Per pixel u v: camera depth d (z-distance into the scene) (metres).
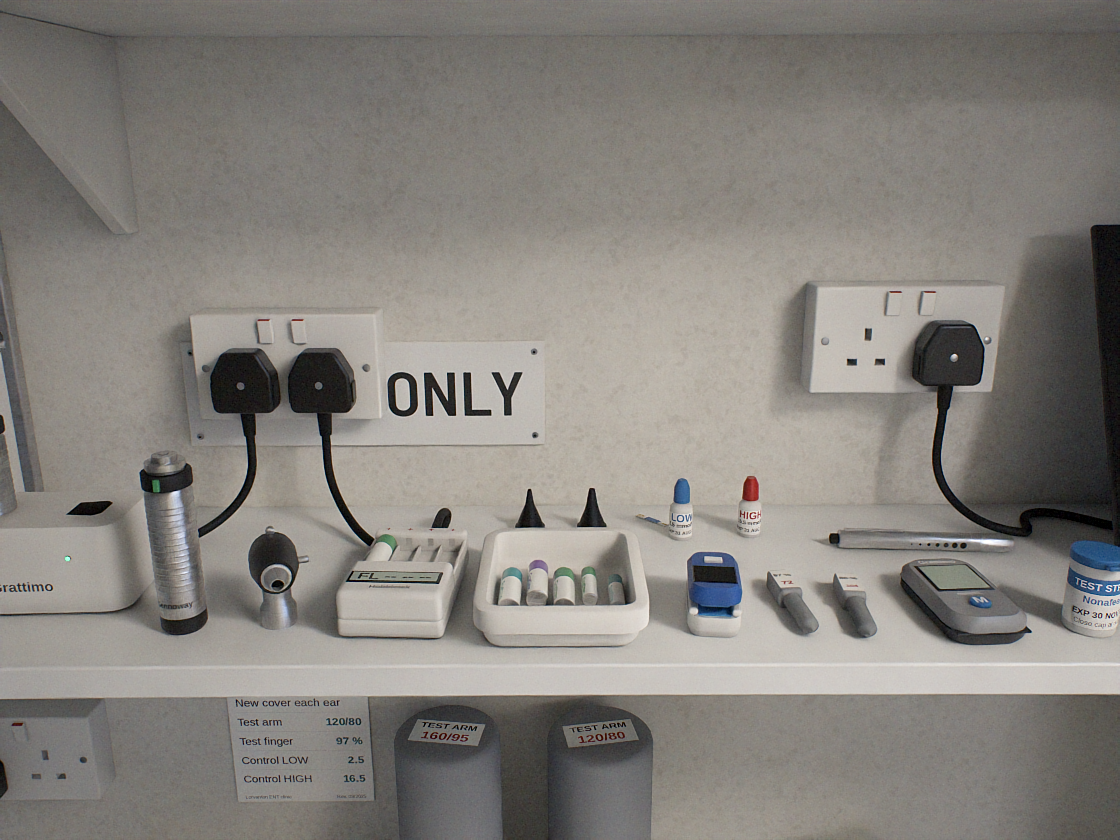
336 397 0.737
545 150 0.738
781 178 0.744
